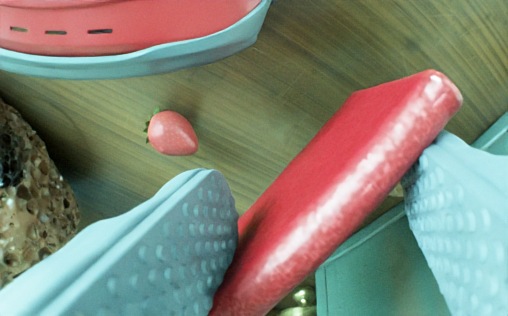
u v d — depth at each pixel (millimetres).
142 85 155
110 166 196
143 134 176
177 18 71
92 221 242
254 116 165
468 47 127
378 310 172
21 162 159
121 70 74
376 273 190
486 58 129
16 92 157
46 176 165
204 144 179
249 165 188
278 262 56
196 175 74
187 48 73
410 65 138
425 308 144
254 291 57
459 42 126
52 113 168
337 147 73
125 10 66
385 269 185
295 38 135
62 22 64
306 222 56
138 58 72
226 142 177
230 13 74
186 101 160
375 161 53
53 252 155
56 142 184
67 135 180
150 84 154
